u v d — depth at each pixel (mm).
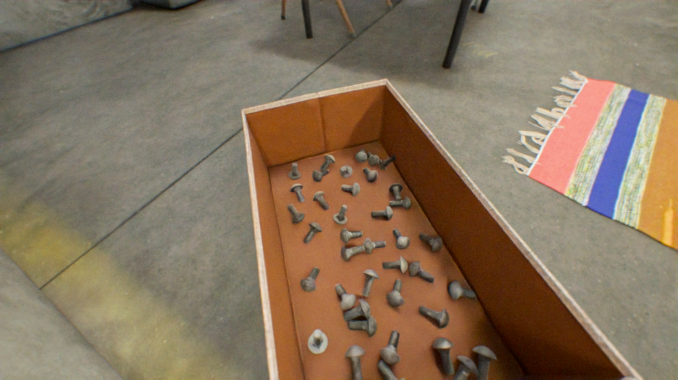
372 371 376
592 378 261
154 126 773
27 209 589
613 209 536
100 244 526
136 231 543
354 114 603
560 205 551
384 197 575
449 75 909
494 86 855
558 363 304
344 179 613
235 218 556
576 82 844
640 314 416
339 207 562
